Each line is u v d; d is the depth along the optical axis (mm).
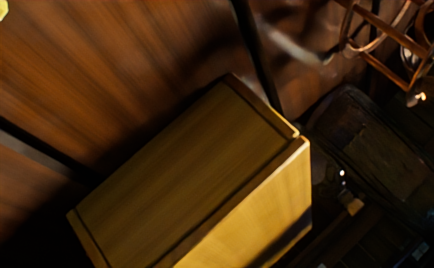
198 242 208
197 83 238
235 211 212
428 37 300
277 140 223
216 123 237
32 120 172
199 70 231
